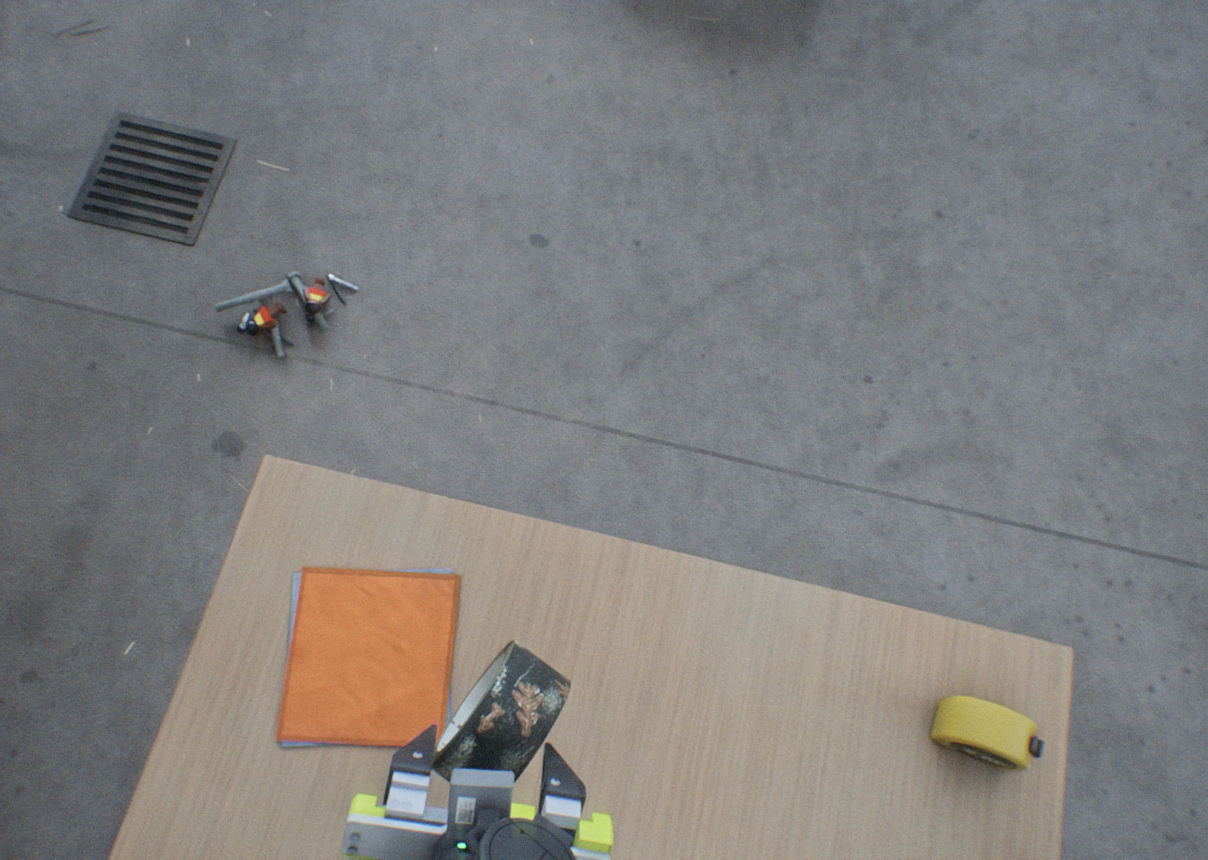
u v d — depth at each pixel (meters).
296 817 0.896
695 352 1.975
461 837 0.594
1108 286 2.034
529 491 1.877
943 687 0.941
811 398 1.947
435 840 0.638
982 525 1.870
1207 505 1.890
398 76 2.172
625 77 2.181
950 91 2.180
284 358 1.956
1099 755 1.744
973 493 1.890
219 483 1.873
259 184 2.080
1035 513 1.880
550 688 0.729
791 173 2.110
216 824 0.893
